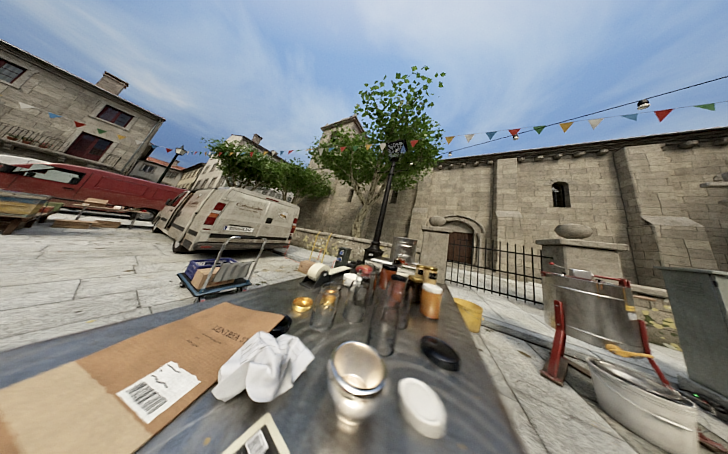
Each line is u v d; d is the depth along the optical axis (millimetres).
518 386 1017
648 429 802
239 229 2842
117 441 147
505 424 219
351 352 272
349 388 189
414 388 239
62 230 3085
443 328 456
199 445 155
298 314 411
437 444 185
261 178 10945
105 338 255
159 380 203
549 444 715
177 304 1315
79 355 222
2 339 802
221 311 367
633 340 1019
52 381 185
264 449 158
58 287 1293
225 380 198
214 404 190
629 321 1048
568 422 831
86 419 158
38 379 185
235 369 211
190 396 191
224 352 259
